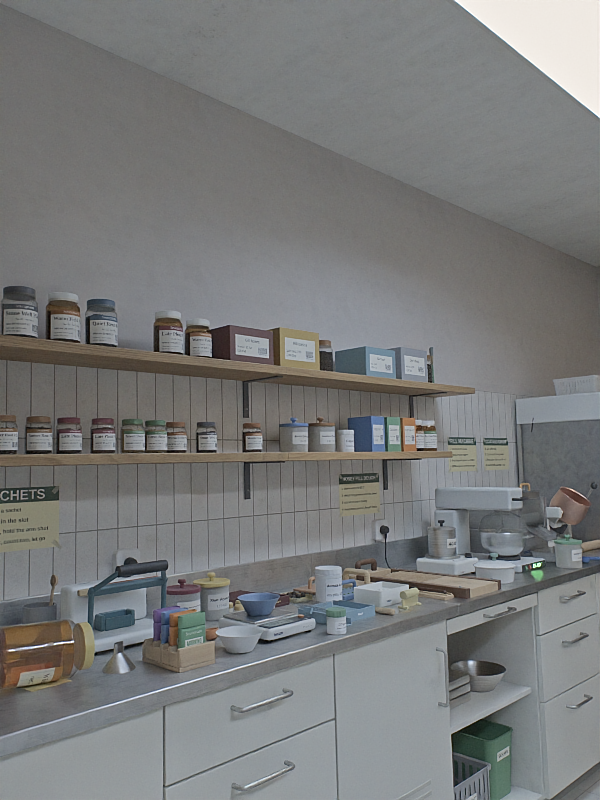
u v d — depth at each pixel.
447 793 2.106
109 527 2.095
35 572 1.927
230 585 2.372
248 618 1.862
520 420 3.843
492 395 3.741
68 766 1.295
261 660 1.616
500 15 2.060
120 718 1.353
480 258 3.767
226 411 2.447
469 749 2.537
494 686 2.548
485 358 3.720
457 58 2.313
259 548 2.503
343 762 1.804
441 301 3.465
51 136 2.065
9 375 1.920
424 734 2.050
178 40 2.178
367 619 2.010
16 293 1.796
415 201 3.375
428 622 2.075
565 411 3.666
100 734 1.343
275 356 2.403
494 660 2.698
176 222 2.360
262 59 2.289
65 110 2.104
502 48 2.264
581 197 3.572
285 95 2.514
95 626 1.795
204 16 2.066
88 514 2.050
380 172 3.194
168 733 1.448
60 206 2.067
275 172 2.714
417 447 2.953
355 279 3.006
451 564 2.684
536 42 2.198
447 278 3.521
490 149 2.993
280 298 2.678
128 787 1.376
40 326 1.993
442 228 3.525
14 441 1.745
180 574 2.235
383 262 3.156
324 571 2.234
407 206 3.324
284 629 1.798
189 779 1.476
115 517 2.111
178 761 1.460
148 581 1.810
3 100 1.972
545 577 2.651
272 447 2.587
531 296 4.151
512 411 3.879
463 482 3.474
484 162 3.121
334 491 2.805
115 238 2.189
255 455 2.233
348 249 2.989
